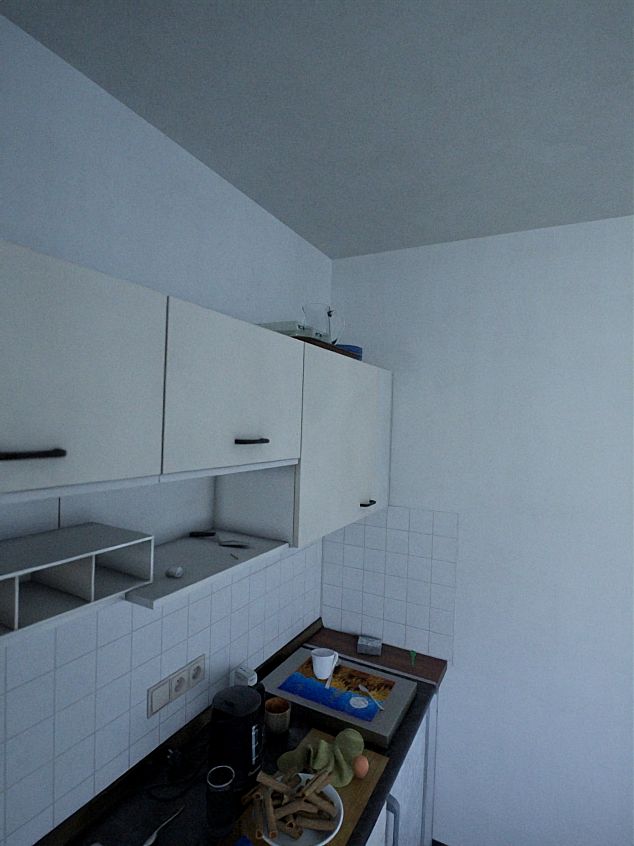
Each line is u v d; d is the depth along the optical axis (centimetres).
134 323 73.8
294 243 180.2
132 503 111.1
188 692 132.6
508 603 171.4
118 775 110.8
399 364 194.0
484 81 96.6
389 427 191.9
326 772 110.1
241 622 155.1
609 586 155.8
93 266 101.9
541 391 167.5
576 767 159.0
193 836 100.0
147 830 100.9
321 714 139.8
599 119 106.8
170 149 121.1
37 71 89.0
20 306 57.7
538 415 167.8
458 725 179.1
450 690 180.9
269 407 109.9
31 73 87.9
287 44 88.7
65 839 96.3
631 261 154.6
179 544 119.6
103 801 105.4
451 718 180.5
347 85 99.4
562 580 162.9
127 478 74.4
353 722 135.3
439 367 185.8
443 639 182.0
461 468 180.8
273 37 87.1
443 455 184.3
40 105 89.8
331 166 132.2
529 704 167.0
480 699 175.4
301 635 191.6
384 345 197.4
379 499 183.2
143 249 114.3
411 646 188.2
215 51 90.9
